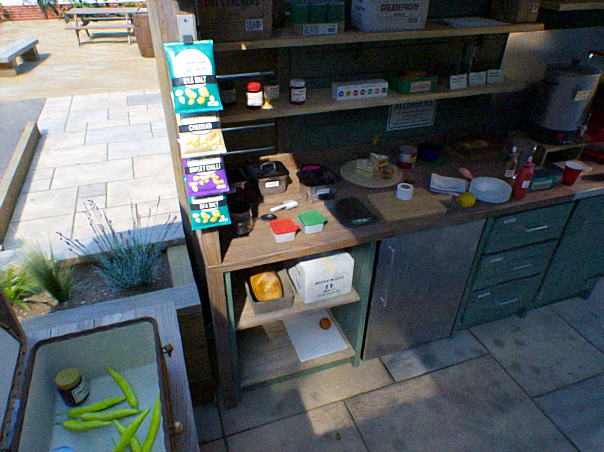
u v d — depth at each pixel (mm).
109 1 14501
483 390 2194
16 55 8573
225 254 1645
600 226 2312
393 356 2368
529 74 2457
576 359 2360
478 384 2223
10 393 1034
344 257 1977
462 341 2459
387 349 2289
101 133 6143
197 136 1221
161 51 1779
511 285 2337
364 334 2188
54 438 1151
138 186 4861
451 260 2060
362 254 1931
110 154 5559
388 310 2109
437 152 2258
